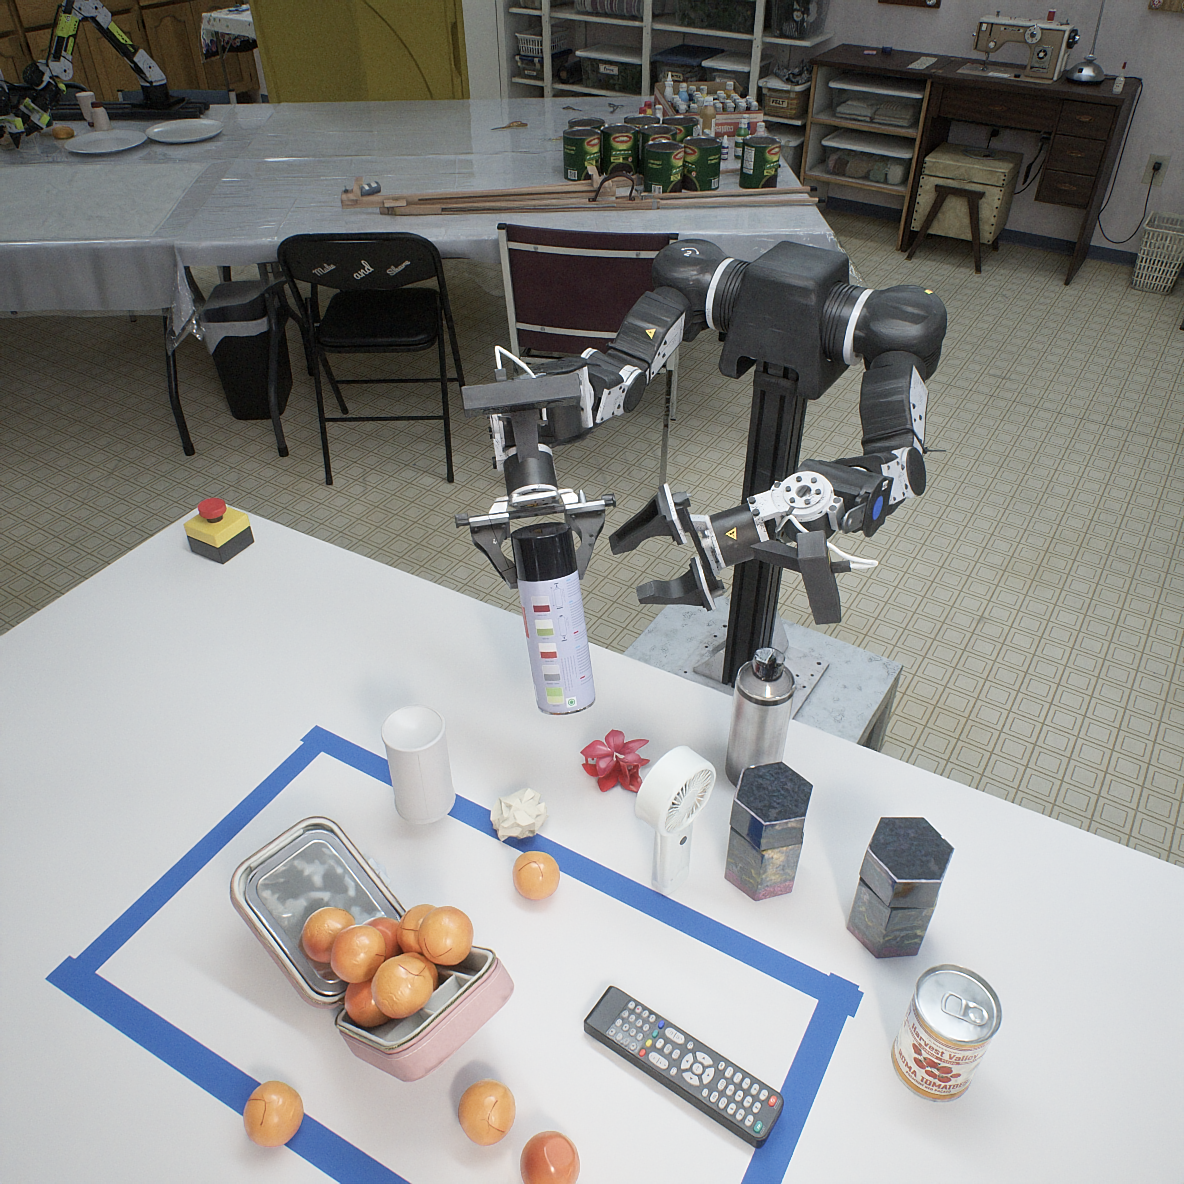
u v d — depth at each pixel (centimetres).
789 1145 87.1
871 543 290.0
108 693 130.6
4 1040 94.6
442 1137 87.8
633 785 117.6
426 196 289.4
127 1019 96.2
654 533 98.1
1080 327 402.6
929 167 433.7
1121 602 268.9
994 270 449.1
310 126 365.6
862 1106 89.7
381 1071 92.3
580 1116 89.1
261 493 311.5
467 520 108.4
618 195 297.0
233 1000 97.7
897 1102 89.9
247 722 126.5
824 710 173.3
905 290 124.7
